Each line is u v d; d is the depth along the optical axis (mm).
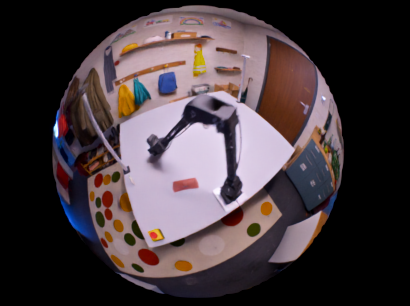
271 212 1166
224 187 543
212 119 298
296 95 1097
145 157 858
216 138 970
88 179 1387
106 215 1076
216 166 811
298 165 1161
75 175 1370
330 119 481
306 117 1080
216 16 578
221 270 720
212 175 770
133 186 708
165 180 747
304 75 664
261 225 1078
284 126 1643
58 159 590
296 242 449
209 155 868
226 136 350
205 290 381
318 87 478
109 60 662
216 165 816
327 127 632
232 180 511
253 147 913
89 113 340
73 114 629
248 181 733
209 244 997
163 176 764
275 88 1444
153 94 1551
